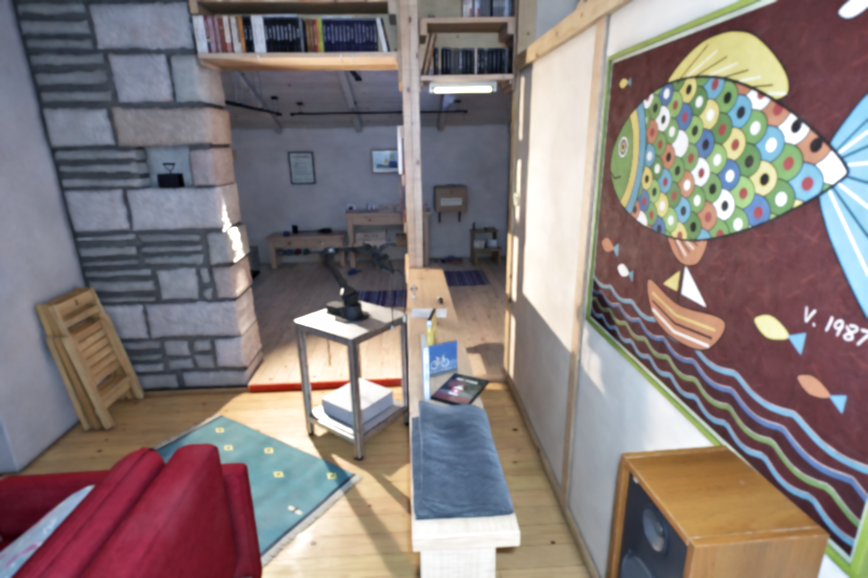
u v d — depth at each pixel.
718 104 1.096
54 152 3.093
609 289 1.716
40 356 2.941
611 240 1.685
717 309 1.121
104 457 2.881
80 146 3.088
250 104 5.822
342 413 2.896
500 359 3.903
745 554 0.750
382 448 2.898
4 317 2.696
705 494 0.840
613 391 1.756
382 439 2.985
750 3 0.981
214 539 1.651
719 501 0.824
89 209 3.182
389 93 5.636
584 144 1.959
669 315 1.327
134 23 2.878
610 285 1.706
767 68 0.949
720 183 1.096
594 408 1.945
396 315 2.881
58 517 1.494
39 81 2.947
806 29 0.858
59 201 3.142
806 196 0.866
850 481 0.802
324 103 5.856
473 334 4.416
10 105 2.794
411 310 2.453
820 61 0.832
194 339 3.516
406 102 2.956
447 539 1.055
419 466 1.254
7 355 2.708
